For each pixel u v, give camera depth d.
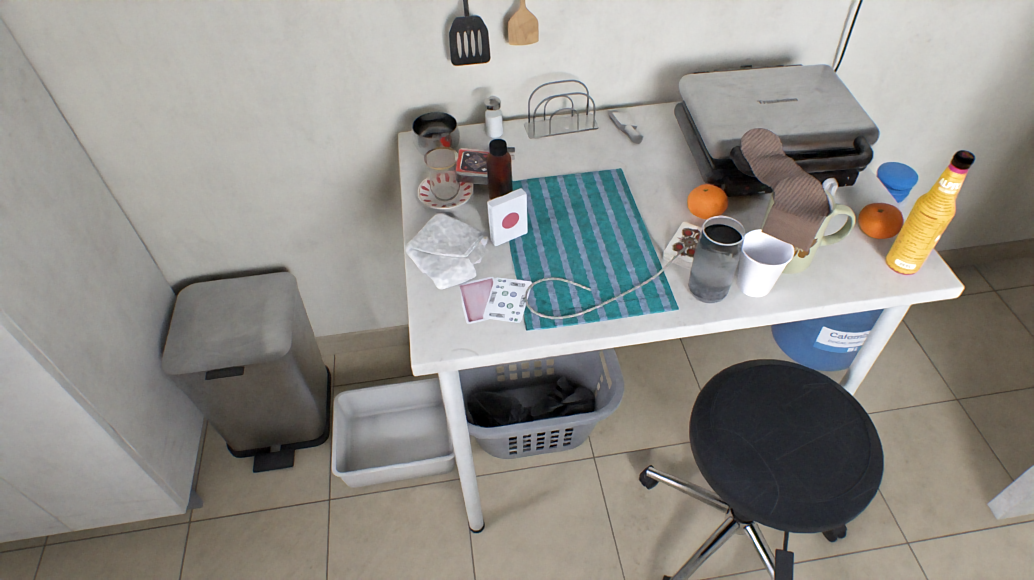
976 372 1.864
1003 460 1.689
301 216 1.566
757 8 1.359
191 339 1.467
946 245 2.050
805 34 1.422
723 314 1.062
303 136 1.409
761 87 1.276
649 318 1.060
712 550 1.445
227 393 1.514
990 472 1.668
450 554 1.561
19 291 1.076
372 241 1.659
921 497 1.629
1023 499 1.496
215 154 1.407
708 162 1.231
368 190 1.541
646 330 1.044
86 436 1.272
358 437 1.764
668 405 1.814
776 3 1.357
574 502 1.639
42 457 1.299
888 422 1.766
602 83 1.431
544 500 1.643
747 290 1.079
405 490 1.668
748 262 1.031
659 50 1.394
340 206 1.562
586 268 1.128
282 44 1.257
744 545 1.562
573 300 1.082
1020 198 1.940
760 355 1.916
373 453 1.732
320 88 1.335
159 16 1.184
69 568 1.558
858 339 1.745
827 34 1.430
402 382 1.880
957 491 1.638
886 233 1.138
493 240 1.161
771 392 1.255
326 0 1.210
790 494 1.126
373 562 1.553
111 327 1.338
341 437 1.703
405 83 1.356
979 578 1.502
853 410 1.230
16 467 1.310
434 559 1.554
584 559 1.548
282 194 1.511
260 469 1.670
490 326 1.056
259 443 1.702
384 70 1.328
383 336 1.923
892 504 1.619
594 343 1.039
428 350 1.027
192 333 1.477
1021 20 1.484
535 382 1.851
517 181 1.283
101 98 1.278
